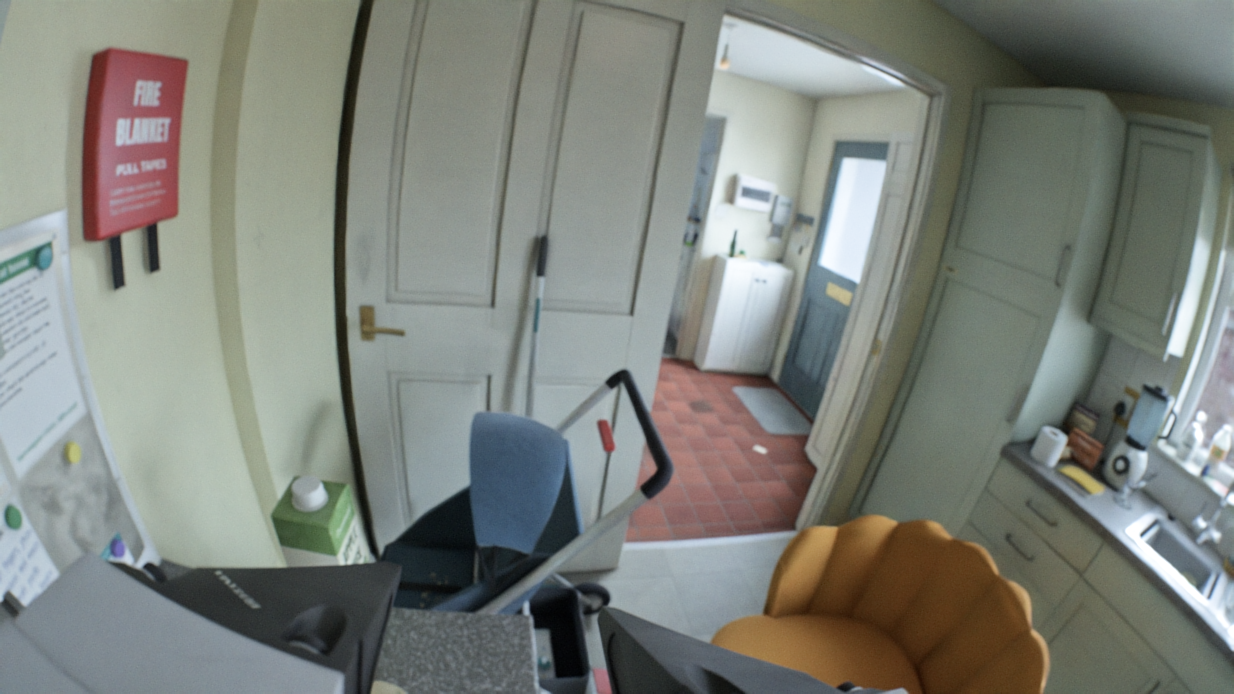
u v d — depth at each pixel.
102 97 0.228
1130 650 0.642
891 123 2.616
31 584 0.138
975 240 1.483
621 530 1.698
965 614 0.918
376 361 1.194
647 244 1.307
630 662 0.090
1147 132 0.860
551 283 1.274
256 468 0.742
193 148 0.472
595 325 1.355
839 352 2.580
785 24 1.212
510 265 1.216
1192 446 0.875
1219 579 0.534
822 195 3.378
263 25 0.492
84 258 0.283
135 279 0.393
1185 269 0.792
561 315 1.313
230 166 0.544
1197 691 0.356
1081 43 0.967
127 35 0.244
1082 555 0.919
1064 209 1.092
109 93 0.237
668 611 1.612
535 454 0.861
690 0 1.062
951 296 1.604
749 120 3.419
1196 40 0.481
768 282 3.686
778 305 3.784
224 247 0.588
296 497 0.374
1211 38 0.415
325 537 0.374
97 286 0.314
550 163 1.154
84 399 0.288
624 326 1.383
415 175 1.054
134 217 0.344
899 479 1.795
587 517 1.631
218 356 0.636
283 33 0.561
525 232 1.195
